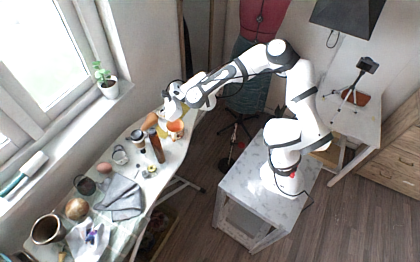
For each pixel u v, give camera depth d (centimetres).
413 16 123.6
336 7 103.2
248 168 110.5
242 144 172.5
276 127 77.9
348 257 161.3
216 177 201.2
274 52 80.8
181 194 190.5
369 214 182.1
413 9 121.5
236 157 214.2
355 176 204.4
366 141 141.0
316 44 168.2
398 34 133.2
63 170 94.2
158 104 149.6
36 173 81.8
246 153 115.6
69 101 96.3
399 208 185.5
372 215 181.5
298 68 80.8
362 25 103.3
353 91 140.4
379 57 148.4
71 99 96.9
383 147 166.2
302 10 154.8
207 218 178.9
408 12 123.4
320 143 76.2
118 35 92.6
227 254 162.6
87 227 84.8
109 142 117.8
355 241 168.6
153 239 165.0
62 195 99.0
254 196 101.8
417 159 155.7
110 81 105.1
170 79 150.2
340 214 182.1
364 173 193.8
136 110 129.3
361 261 159.6
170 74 147.5
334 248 165.4
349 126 148.3
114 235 86.2
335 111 156.4
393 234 172.0
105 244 81.4
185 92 105.3
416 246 166.8
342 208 185.3
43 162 82.7
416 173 165.0
